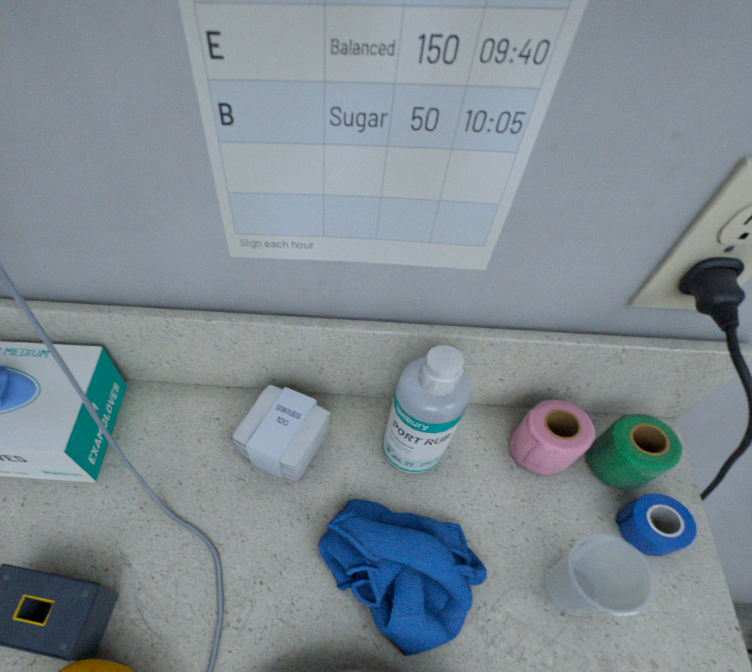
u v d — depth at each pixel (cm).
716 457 57.2
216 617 39.5
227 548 42.2
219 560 41.4
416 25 23.3
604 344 39.2
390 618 36.7
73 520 43.8
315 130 28.1
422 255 35.0
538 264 35.2
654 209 30.5
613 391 44.4
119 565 41.7
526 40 23.4
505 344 40.1
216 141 29.1
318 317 42.5
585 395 45.4
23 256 39.5
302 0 22.9
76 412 41.4
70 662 38.1
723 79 24.1
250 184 31.4
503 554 41.4
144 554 42.1
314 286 39.3
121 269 39.7
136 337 44.3
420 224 32.8
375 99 26.4
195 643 38.6
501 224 32.0
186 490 44.9
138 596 40.4
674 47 23.2
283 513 43.6
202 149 30.0
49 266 40.2
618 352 39.7
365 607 39.6
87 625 36.2
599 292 36.9
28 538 43.0
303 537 42.5
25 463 42.5
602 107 25.8
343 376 46.5
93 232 36.6
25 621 35.7
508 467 45.3
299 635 38.7
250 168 30.4
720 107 25.2
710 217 30.1
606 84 24.8
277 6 23.2
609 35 23.0
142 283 40.9
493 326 41.3
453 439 46.9
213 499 44.4
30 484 45.6
